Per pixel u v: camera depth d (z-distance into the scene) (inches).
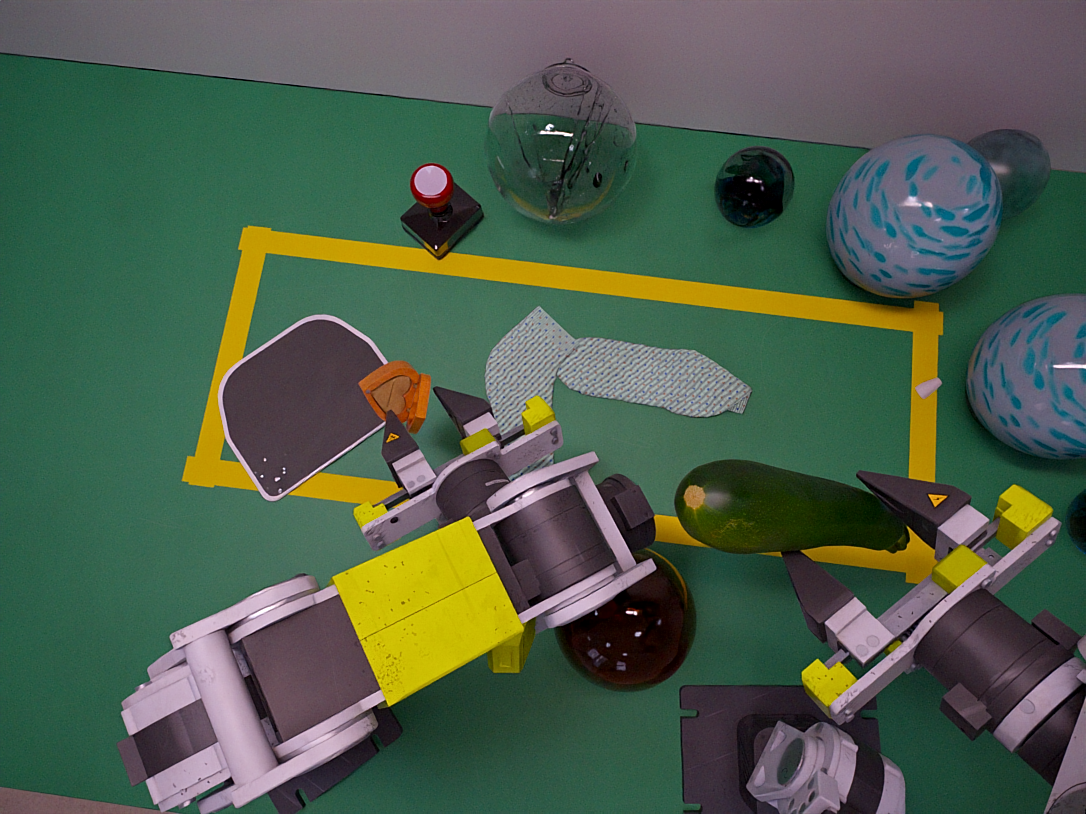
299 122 31.75
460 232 29.93
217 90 32.13
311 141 31.55
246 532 28.01
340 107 31.89
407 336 29.63
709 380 28.48
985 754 26.10
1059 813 11.35
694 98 29.53
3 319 29.95
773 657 26.86
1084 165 30.47
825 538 16.33
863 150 31.22
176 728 13.35
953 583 15.03
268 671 12.68
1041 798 25.77
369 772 26.16
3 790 51.86
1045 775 13.47
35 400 29.20
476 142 31.47
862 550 27.65
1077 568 27.44
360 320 29.79
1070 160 30.27
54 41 31.32
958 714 14.29
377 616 13.60
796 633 27.04
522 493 15.97
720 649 26.94
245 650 12.83
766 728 23.91
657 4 25.00
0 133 31.77
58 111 31.98
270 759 12.19
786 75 27.56
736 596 27.34
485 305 29.88
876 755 20.79
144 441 28.81
